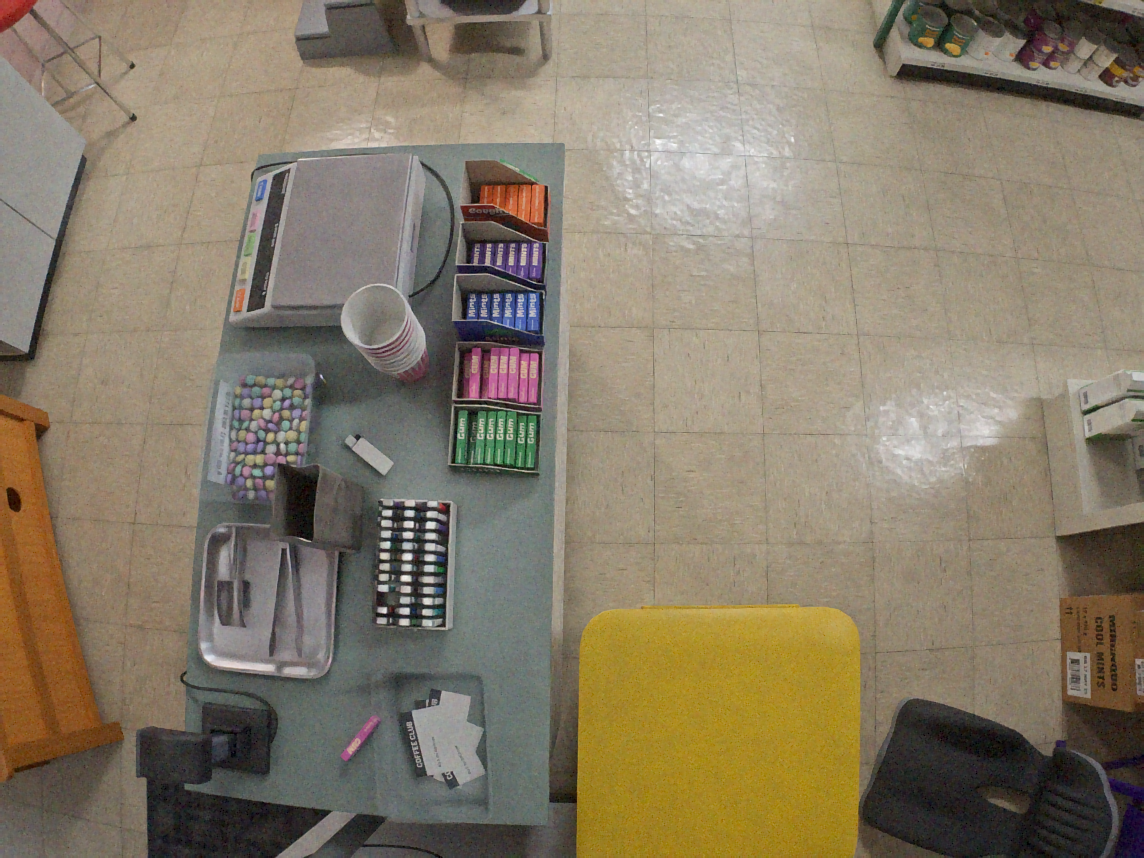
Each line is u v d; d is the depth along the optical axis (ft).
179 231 6.753
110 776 5.472
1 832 5.275
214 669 2.961
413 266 3.340
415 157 3.311
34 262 6.114
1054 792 4.748
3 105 5.348
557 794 5.487
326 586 3.050
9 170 5.583
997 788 5.488
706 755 3.117
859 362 6.415
